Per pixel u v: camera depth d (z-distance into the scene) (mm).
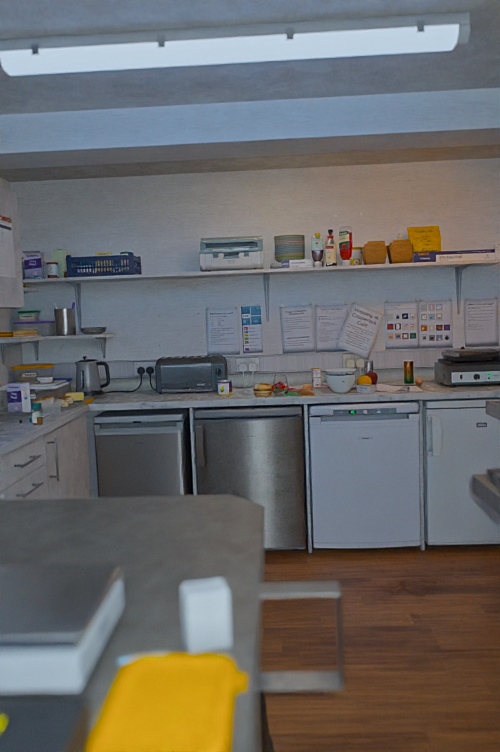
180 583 1086
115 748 572
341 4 1863
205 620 857
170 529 1367
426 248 3753
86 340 4081
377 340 4006
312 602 2981
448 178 3894
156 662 711
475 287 3950
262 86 2505
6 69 2034
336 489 3491
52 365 3930
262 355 3996
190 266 4009
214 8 1857
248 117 2678
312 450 3491
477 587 3071
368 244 3676
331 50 1987
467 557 3444
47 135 2719
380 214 3931
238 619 949
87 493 3483
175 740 580
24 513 1525
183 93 2548
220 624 863
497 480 1672
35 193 4004
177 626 935
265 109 2672
